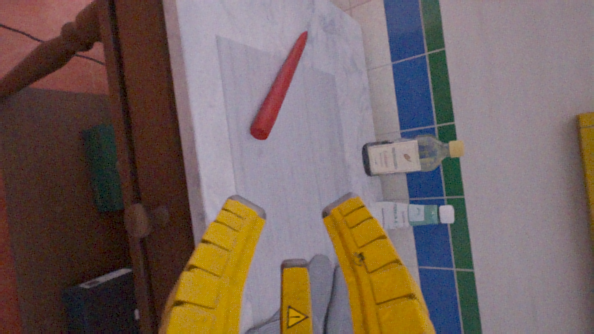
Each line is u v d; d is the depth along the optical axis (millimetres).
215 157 298
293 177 400
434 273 642
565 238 527
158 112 343
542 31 524
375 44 672
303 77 446
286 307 164
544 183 537
